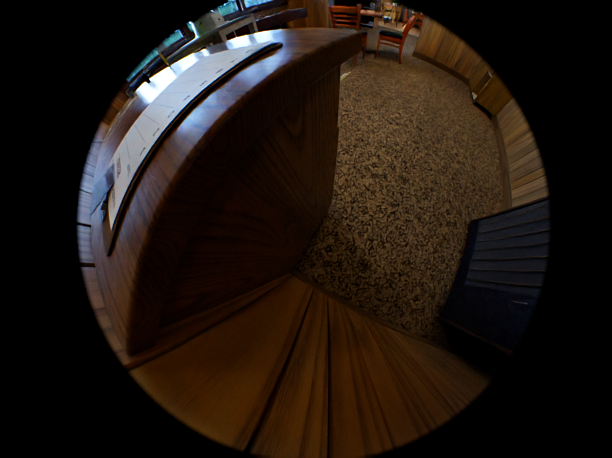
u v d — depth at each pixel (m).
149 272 0.066
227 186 0.133
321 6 1.153
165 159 0.071
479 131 1.041
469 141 1.018
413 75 1.311
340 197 0.995
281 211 0.292
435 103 1.157
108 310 0.052
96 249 0.070
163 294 0.083
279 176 0.215
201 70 0.103
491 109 0.964
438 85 1.254
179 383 0.064
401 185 0.977
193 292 0.147
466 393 0.157
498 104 0.811
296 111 0.157
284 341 0.245
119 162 0.086
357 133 1.099
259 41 0.116
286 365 0.185
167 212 0.069
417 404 0.141
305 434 0.071
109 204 0.072
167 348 0.090
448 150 1.010
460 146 1.011
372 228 0.935
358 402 0.142
